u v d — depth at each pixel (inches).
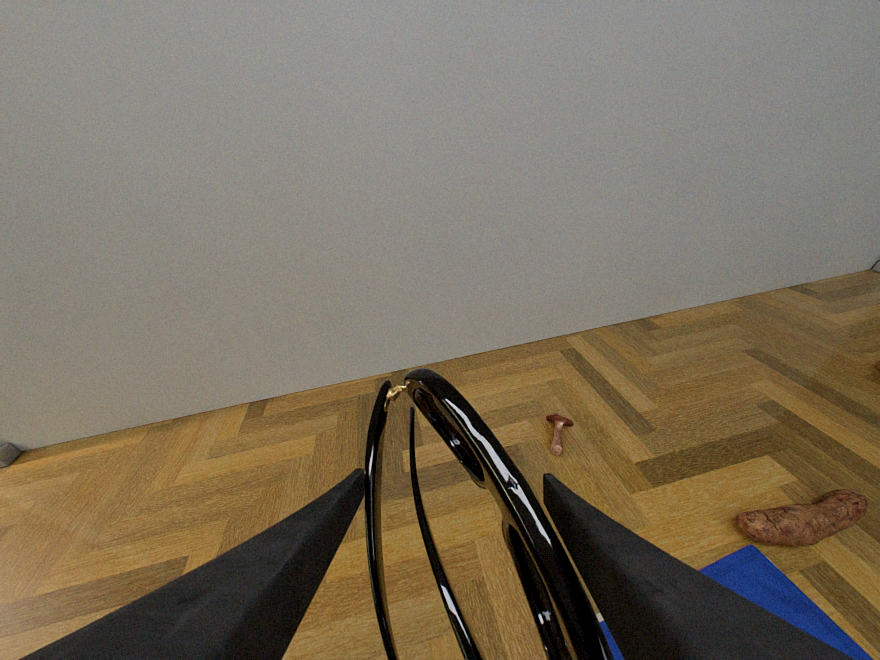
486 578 11.85
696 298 24.81
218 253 15.37
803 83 16.77
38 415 18.31
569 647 3.77
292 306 17.81
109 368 17.59
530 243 18.78
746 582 10.97
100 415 19.21
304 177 14.31
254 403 21.03
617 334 23.40
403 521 13.85
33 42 10.41
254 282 16.56
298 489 15.59
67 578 13.26
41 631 11.83
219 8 10.86
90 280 14.84
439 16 12.18
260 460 17.22
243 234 15.12
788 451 14.77
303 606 2.82
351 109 13.25
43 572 13.54
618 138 16.34
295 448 17.66
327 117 13.23
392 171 14.94
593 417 17.44
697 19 14.07
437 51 12.77
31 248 13.63
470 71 13.38
